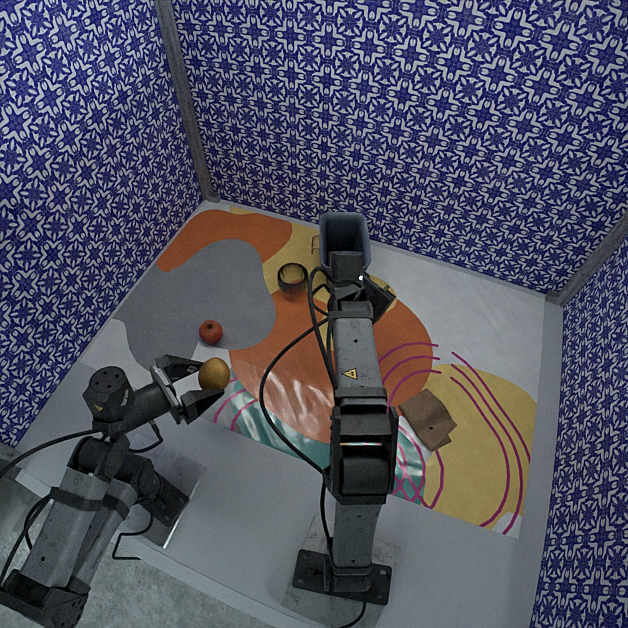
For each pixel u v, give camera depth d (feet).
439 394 3.020
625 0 1.591
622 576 1.581
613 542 1.753
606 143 2.265
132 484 2.154
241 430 2.869
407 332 3.330
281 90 2.929
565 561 2.089
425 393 2.971
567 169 2.536
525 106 2.322
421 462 2.736
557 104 2.219
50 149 2.268
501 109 2.408
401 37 2.282
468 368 3.142
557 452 2.718
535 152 2.545
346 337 1.847
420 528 2.495
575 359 2.933
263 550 2.428
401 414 2.935
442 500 2.589
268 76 2.863
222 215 4.128
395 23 2.222
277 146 3.411
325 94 2.827
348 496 1.522
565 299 3.407
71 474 1.776
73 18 2.007
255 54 2.741
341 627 2.106
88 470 1.840
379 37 2.333
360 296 2.237
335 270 2.186
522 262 3.387
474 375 3.107
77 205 2.658
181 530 2.486
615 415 2.164
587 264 3.015
